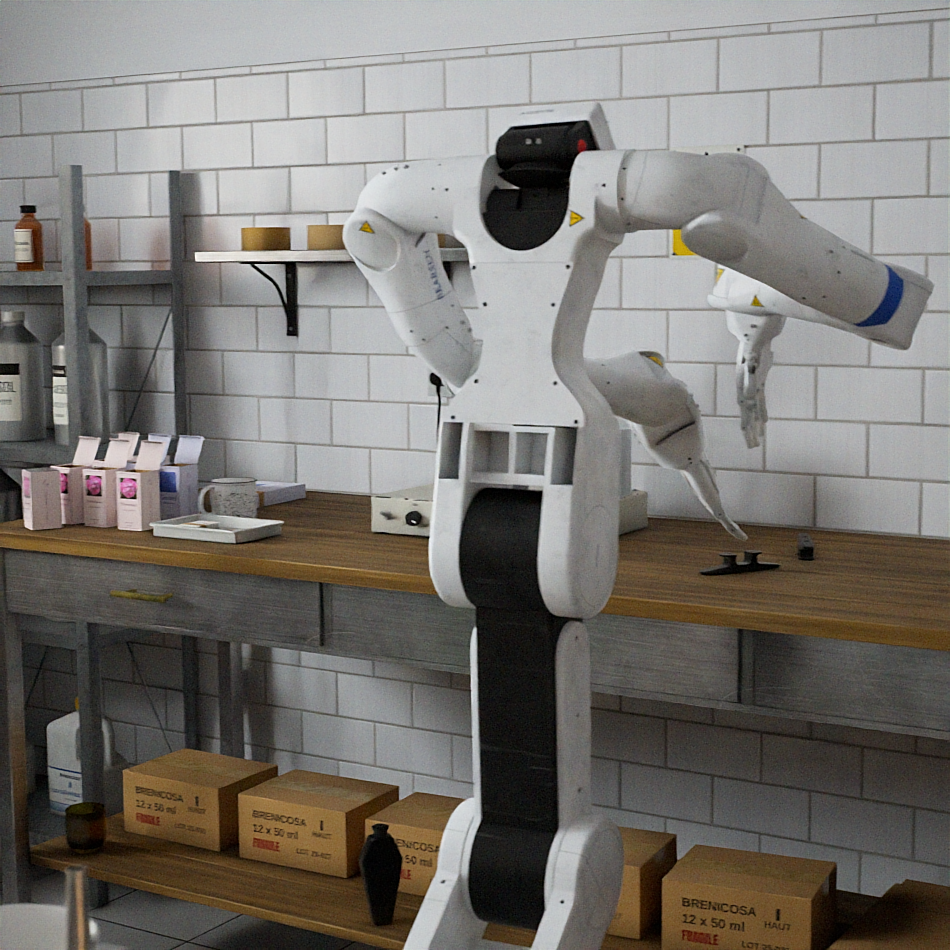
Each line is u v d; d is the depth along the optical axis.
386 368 3.718
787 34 3.176
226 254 3.654
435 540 2.193
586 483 2.138
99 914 3.809
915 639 2.386
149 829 3.545
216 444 3.987
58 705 4.346
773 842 3.366
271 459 3.908
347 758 3.887
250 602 3.033
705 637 2.583
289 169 3.796
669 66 3.303
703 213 2.096
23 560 3.314
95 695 3.796
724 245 2.125
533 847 2.217
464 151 3.559
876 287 2.159
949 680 2.397
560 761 2.210
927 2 3.038
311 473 3.853
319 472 3.841
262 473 3.925
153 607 3.153
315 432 3.835
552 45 3.428
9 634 3.365
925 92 3.057
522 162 2.208
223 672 3.951
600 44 3.374
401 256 2.302
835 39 3.130
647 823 3.506
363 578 2.864
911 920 2.903
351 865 3.309
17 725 3.396
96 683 3.796
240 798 3.402
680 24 3.282
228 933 3.694
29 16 4.144
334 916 3.108
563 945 2.140
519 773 2.230
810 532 3.206
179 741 4.146
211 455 3.998
